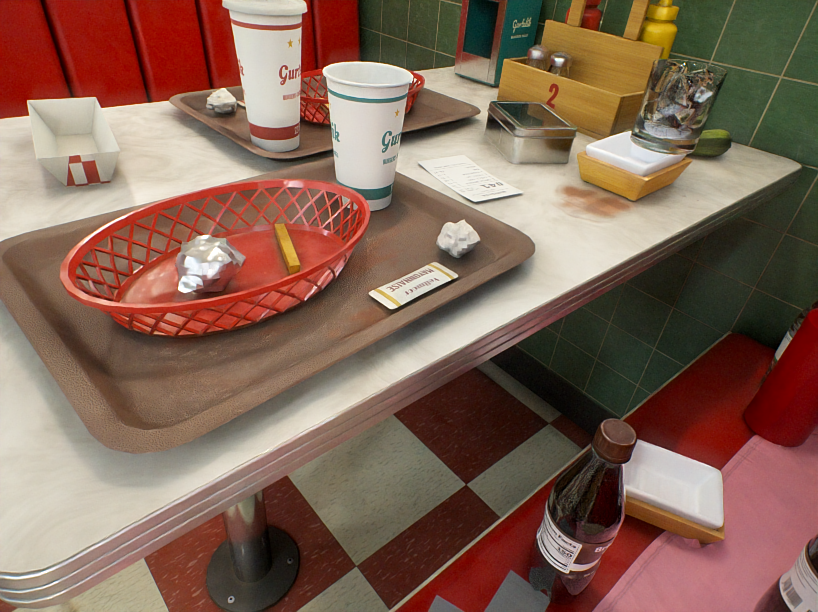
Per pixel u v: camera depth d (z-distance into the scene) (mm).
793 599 512
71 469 312
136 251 494
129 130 740
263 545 962
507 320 458
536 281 512
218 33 1261
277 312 426
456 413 1400
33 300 403
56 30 1076
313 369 363
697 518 606
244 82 666
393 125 543
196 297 441
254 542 937
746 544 639
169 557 1046
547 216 627
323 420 355
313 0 1383
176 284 453
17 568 266
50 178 605
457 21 1256
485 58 1058
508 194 658
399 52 1434
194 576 1021
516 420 1397
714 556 619
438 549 1098
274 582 1010
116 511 293
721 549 625
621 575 597
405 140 797
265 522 945
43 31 1061
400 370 398
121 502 297
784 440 759
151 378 369
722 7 860
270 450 333
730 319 1012
